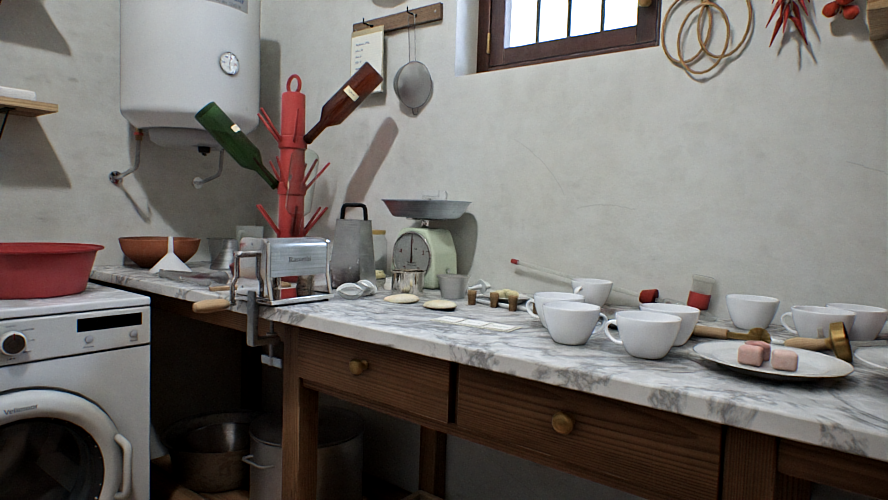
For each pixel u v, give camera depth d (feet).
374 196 6.393
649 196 4.531
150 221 6.694
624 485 2.812
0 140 5.530
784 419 2.113
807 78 3.864
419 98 5.956
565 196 4.973
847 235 3.751
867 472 2.217
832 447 2.025
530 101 5.159
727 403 2.231
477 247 5.556
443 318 3.751
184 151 6.958
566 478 5.037
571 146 4.927
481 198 5.512
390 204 5.379
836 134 3.773
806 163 3.880
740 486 2.463
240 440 6.793
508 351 2.928
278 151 7.438
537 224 5.148
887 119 3.609
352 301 4.384
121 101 5.775
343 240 4.986
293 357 4.334
